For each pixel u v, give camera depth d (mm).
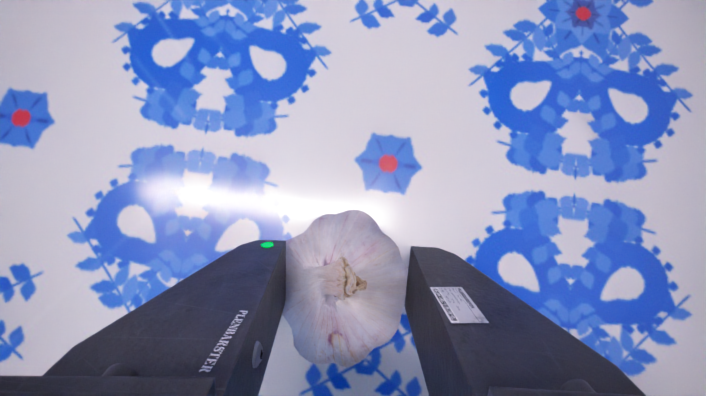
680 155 178
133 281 170
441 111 181
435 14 187
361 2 188
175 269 170
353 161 177
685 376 165
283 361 165
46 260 171
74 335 166
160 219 173
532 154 178
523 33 186
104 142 178
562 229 173
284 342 166
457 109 181
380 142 179
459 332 83
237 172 176
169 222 173
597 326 168
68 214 173
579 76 183
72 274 170
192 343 75
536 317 91
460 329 84
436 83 183
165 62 183
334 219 142
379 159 177
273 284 108
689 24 187
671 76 184
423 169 177
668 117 181
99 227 173
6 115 180
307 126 179
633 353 166
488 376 70
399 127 180
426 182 176
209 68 183
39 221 173
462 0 188
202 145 178
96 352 72
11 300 168
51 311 168
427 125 180
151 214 174
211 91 182
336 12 187
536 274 171
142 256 171
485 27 187
